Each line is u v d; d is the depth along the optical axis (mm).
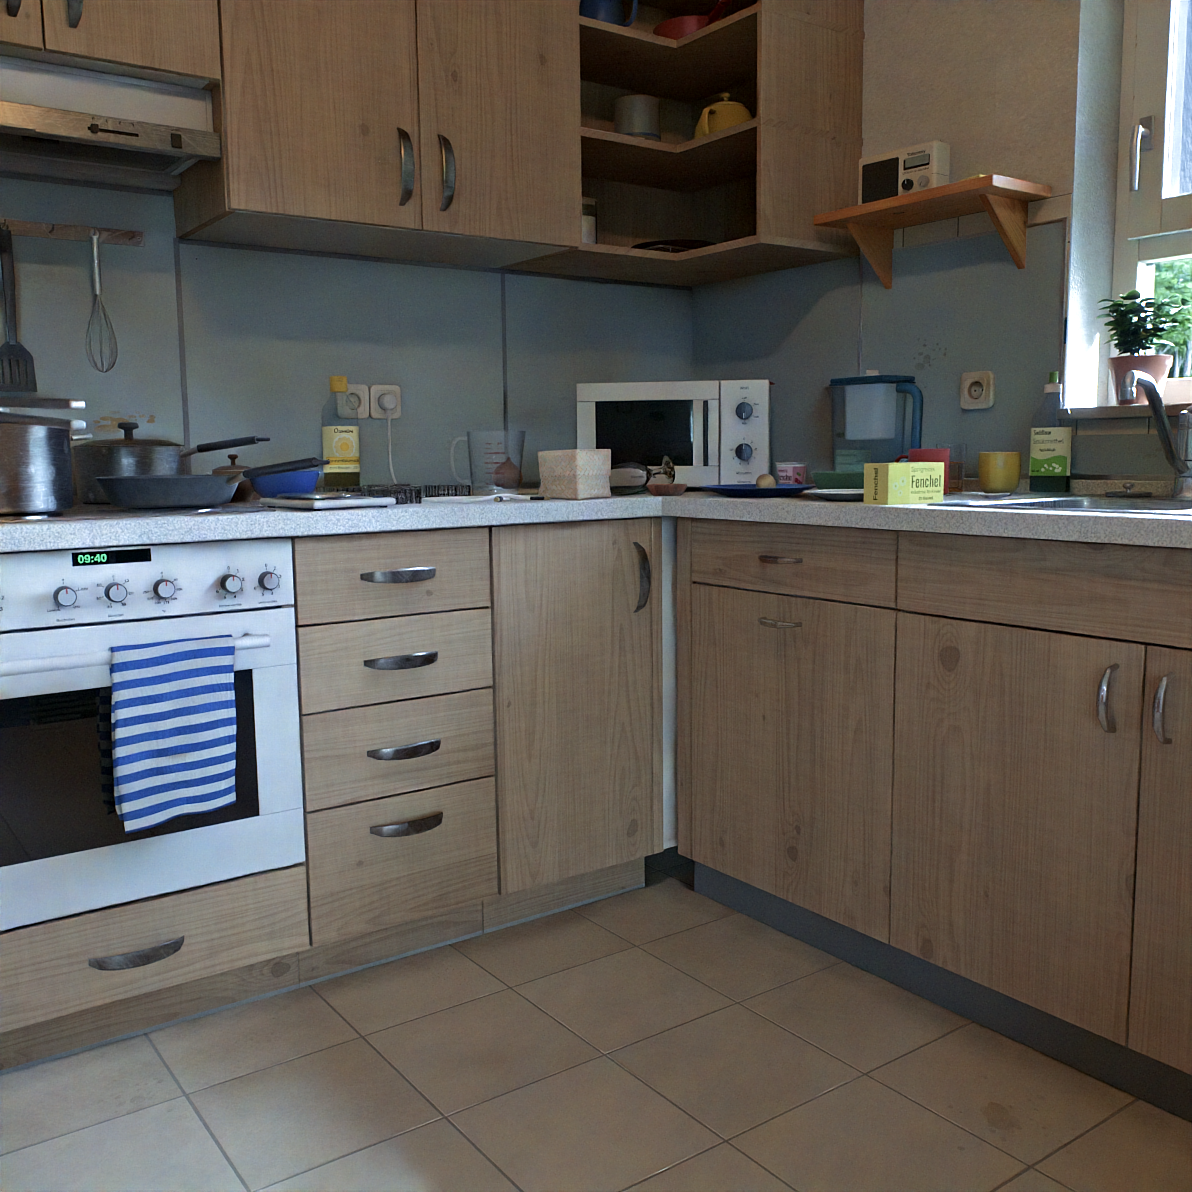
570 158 2553
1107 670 1666
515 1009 2069
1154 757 1644
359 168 2269
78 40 1957
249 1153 1653
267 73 2148
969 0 2446
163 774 1840
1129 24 2321
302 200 2209
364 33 2250
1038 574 1772
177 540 1866
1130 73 2327
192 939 1964
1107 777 1706
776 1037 1960
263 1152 1655
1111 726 1694
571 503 2313
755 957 2269
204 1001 2058
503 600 2266
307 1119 1736
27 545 1737
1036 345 2373
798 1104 1760
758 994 2117
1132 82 2325
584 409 2704
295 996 2129
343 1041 1964
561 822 2399
